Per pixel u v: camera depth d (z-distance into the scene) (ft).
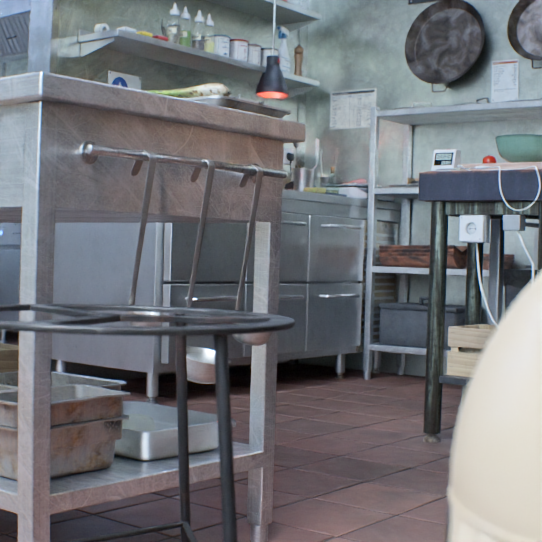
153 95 5.696
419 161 17.191
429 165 17.071
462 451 1.782
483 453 1.679
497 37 16.275
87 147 5.266
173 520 7.355
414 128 17.250
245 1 16.666
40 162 5.196
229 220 6.602
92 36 14.307
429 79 16.688
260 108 6.617
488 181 10.373
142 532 4.798
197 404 13.191
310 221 15.170
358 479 8.945
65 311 4.403
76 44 14.498
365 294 16.417
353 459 9.846
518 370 1.657
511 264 15.476
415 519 7.577
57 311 4.456
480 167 10.464
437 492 8.490
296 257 14.921
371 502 8.097
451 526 1.868
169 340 12.843
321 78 18.461
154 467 6.129
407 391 15.096
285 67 17.477
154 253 12.832
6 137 5.384
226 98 6.292
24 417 5.252
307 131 18.656
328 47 18.366
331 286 15.666
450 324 15.594
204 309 4.757
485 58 16.413
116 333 3.442
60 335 13.965
